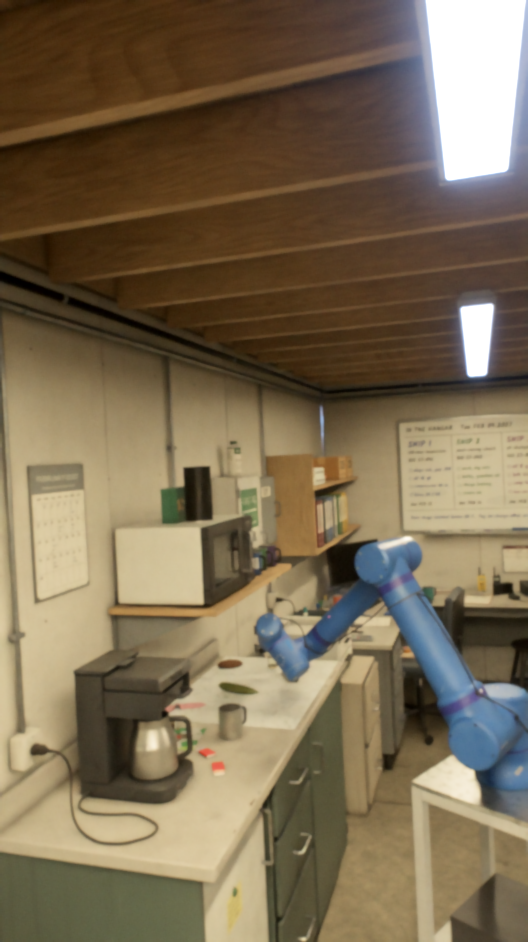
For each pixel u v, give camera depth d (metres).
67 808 1.876
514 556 5.331
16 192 1.592
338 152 1.368
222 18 1.007
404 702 4.748
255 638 3.858
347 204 1.771
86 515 2.256
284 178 1.402
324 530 4.471
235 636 3.554
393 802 3.627
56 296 2.028
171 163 1.475
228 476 3.428
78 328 2.200
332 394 5.719
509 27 0.817
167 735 1.946
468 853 3.138
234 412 3.678
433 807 3.555
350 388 5.673
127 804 1.881
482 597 5.050
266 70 0.990
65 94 1.088
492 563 5.387
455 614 4.313
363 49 0.948
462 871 3.007
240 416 3.769
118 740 1.972
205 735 2.328
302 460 4.108
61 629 2.096
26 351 1.989
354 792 3.517
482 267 2.445
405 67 1.324
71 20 1.080
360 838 3.303
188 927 1.600
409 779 3.872
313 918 2.352
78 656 2.178
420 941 2.259
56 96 1.093
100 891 1.667
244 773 2.032
